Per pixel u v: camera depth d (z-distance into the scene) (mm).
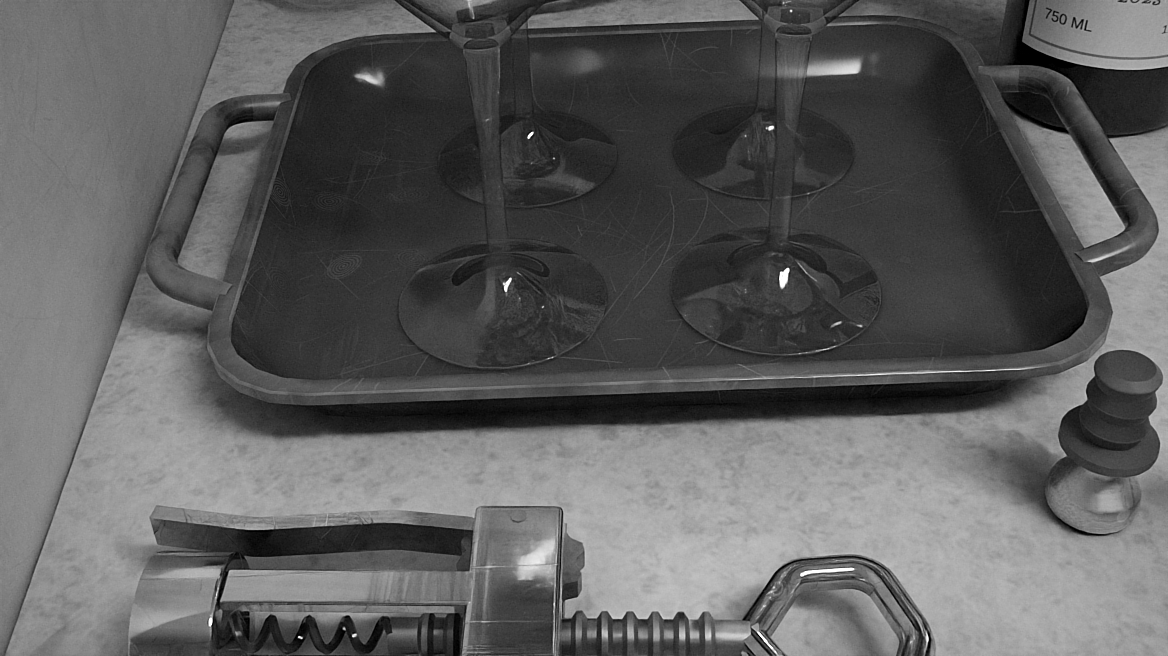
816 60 535
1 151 353
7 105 359
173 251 418
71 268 400
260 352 401
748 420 390
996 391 396
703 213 468
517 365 407
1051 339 394
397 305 433
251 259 420
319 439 390
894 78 532
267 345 408
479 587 299
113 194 443
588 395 382
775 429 387
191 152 461
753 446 382
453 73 536
